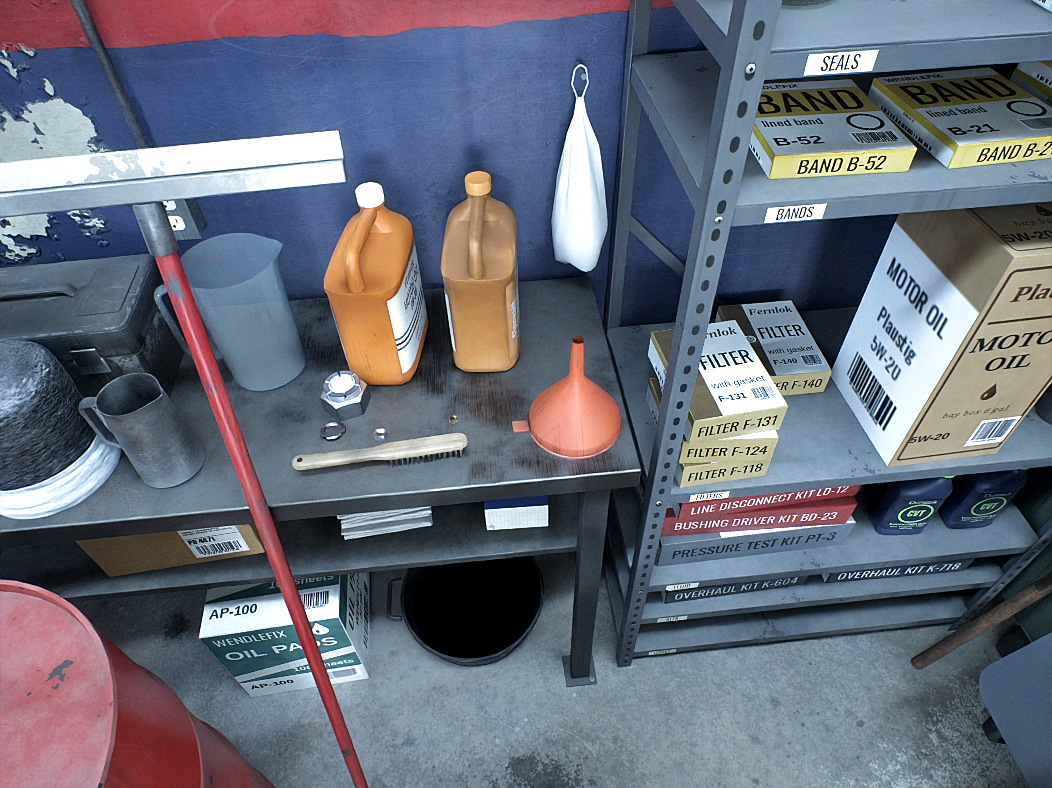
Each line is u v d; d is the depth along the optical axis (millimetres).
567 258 1261
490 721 1678
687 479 1195
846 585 1611
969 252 972
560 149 1212
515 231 1137
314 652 1185
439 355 1246
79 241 1251
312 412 1158
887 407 1209
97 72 1046
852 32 680
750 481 1218
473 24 1049
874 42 661
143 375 1000
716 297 1485
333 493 1042
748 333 1396
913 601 1778
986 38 669
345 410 1129
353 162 1192
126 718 905
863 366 1268
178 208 1171
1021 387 1107
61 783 829
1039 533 1503
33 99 1065
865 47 664
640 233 1344
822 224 1387
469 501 1072
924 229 1060
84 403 983
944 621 1759
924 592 1615
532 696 1717
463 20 1044
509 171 1234
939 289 1042
